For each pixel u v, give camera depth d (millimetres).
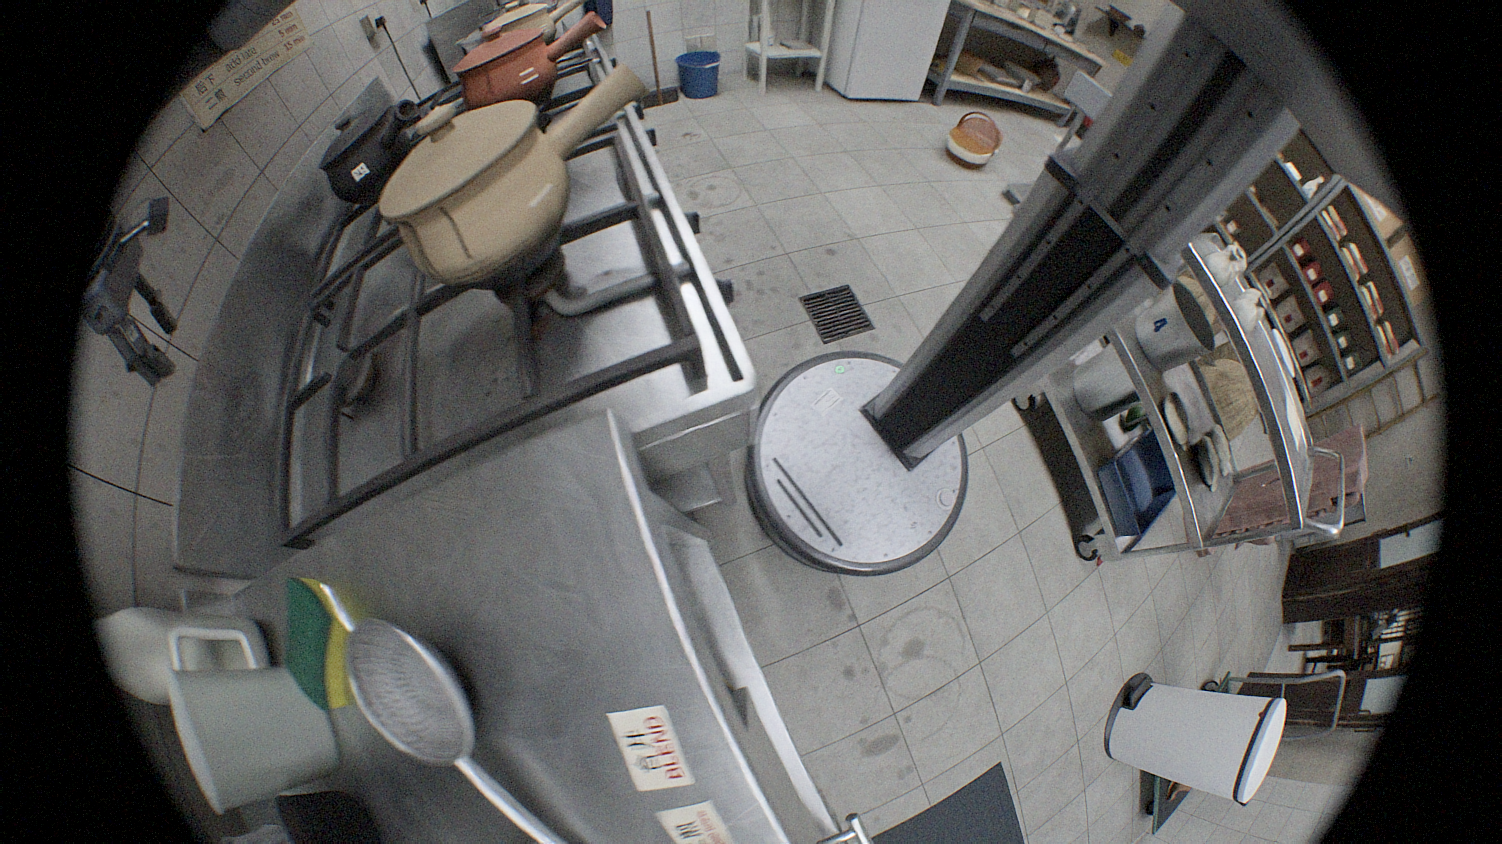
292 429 280
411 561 175
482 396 349
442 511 186
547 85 392
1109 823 637
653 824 140
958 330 472
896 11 1116
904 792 793
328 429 266
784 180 1436
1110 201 202
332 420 275
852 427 839
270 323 252
